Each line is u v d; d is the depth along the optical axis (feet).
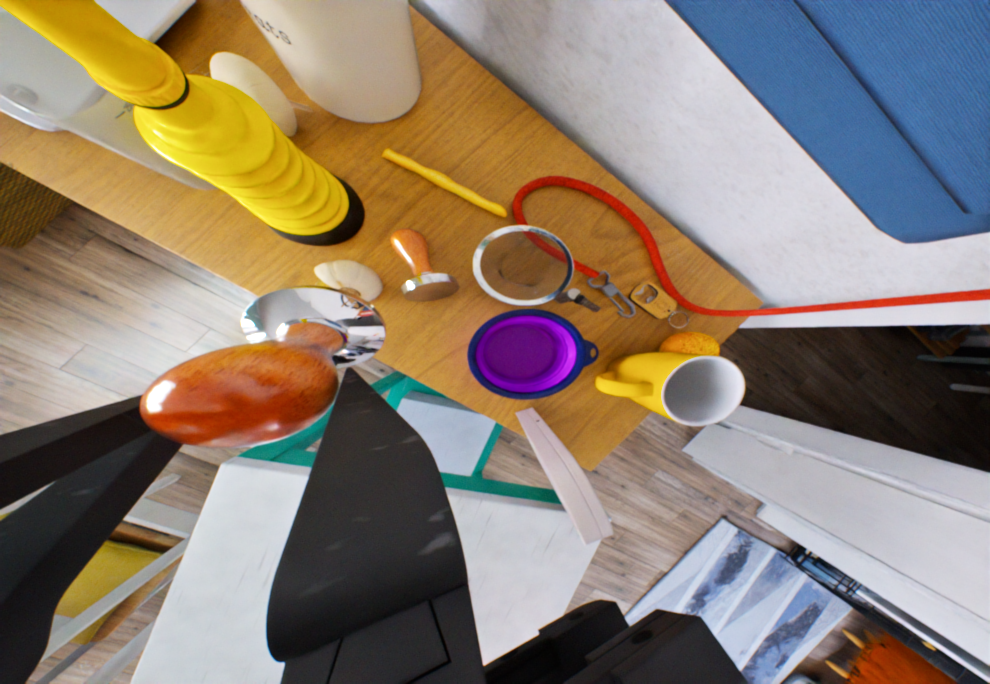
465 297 0.901
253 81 0.601
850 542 2.407
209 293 2.988
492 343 0.927
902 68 0.242
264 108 0.639
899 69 0.243
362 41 0.576
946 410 5.185
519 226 0.815
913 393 4.978
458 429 2.576
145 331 2.940
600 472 4.118
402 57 0.655
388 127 0.799
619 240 0.961
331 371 0.237
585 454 1.057
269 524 0.832
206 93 0.431
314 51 0.582
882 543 2.282
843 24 0.237
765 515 4.577
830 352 4.529
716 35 0.301
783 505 2.921
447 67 0.803
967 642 2.715
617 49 0.645
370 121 0.775
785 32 0.274
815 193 0.695
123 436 0.170
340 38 0.559
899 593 3.175
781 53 0.288
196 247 0.763
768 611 5.080
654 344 1.040
